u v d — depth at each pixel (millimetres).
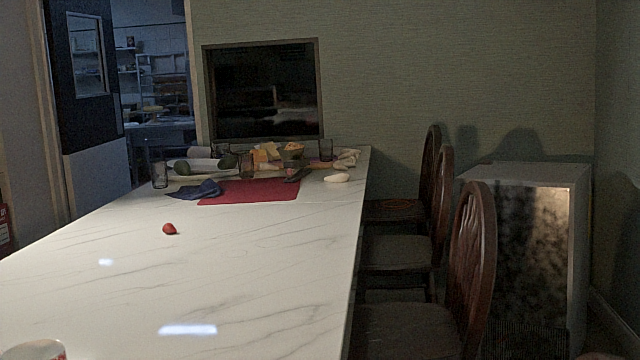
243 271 1363
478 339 1421
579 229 2487
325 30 3159
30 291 1311
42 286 1339
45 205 3423
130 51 7920
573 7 3010
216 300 1201
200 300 1206
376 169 3270
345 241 1543
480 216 1435
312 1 3138
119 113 4325
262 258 1447
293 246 1528
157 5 7932
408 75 3159
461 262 1682
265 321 1088
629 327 2726
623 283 2787
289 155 2524
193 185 2419
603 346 2795
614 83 2803
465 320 1552
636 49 2534
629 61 2615
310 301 1167
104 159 4052
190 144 8176
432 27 3100
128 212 2015
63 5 3572
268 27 3186
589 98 3085
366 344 1586
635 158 2598
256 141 3306
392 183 3276
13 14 3178
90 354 995
